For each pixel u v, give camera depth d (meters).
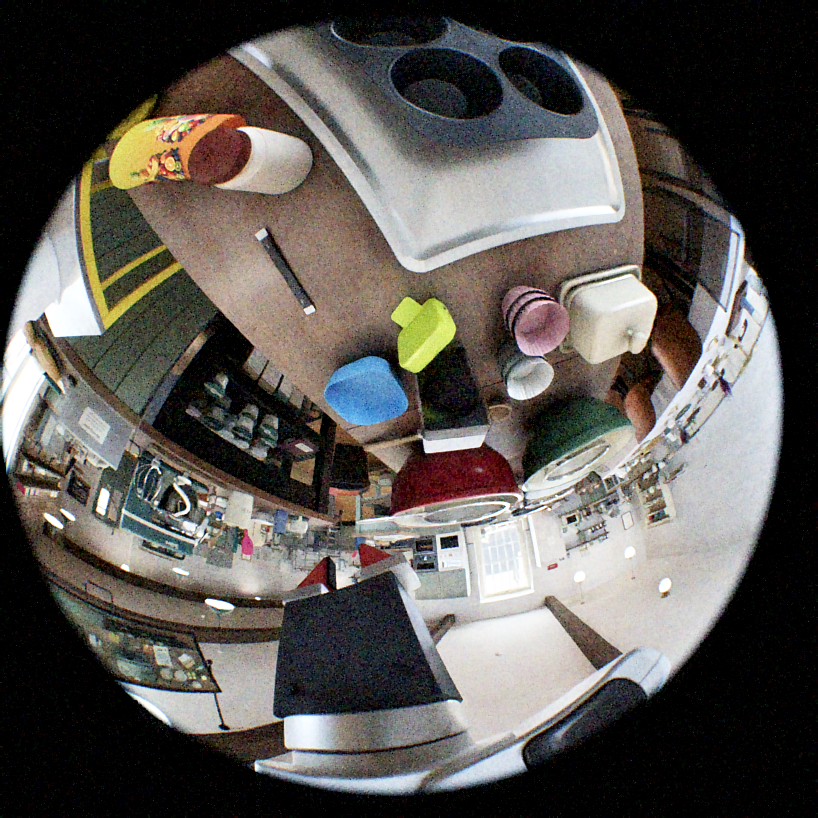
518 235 0.159
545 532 3.519
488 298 0.229
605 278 0.173
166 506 0.560
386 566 0.106
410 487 0.370
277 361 0.290
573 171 0.090
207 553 4.015
